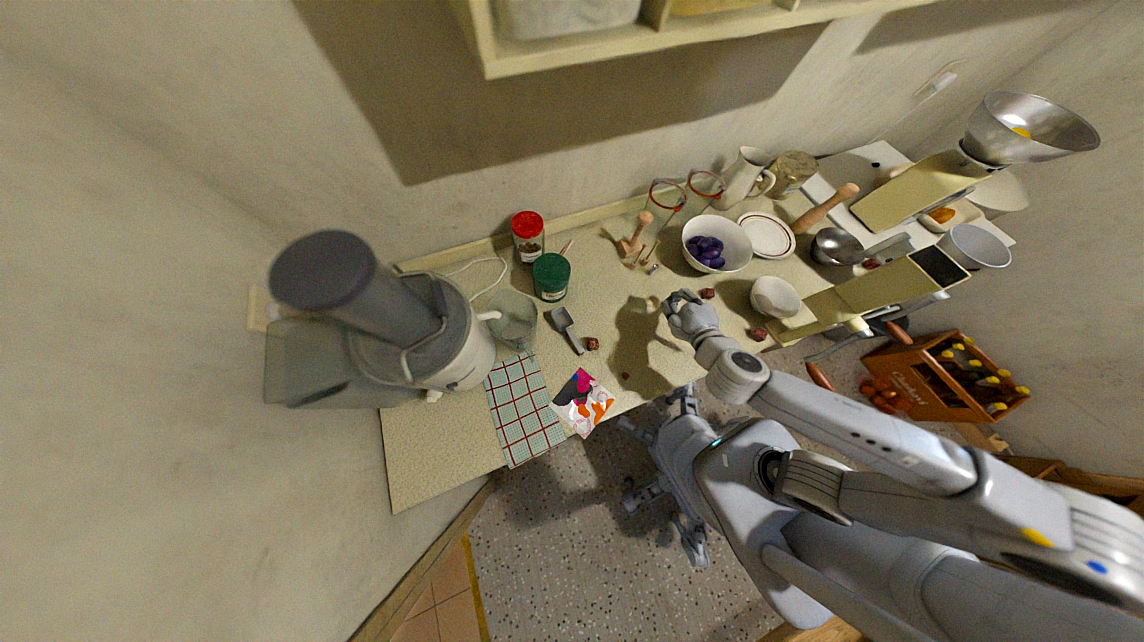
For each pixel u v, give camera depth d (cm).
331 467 42.3
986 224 85.6
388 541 48.6
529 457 54.3
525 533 117.3
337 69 32.8
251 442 32.5
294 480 35.9
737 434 72.1
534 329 65.6
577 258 74.5
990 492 27.0
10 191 21.7
